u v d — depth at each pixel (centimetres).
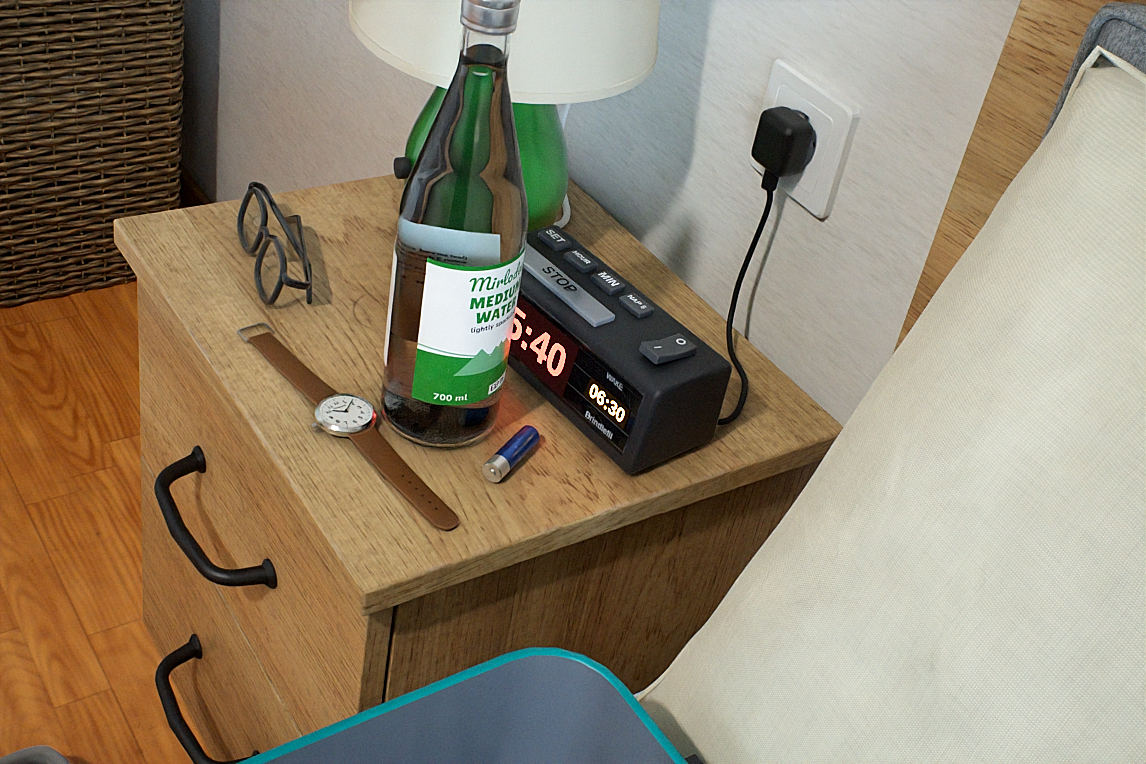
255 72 184.2
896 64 93.0
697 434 95.6
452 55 93.4
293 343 99.6
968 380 61.8
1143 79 66.0
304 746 61.7
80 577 154.3
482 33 78.5
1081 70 67.7
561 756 71.5
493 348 89.2
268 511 96.7
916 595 61.1
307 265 102.7
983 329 62.4
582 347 94.4
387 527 86.5
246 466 98.6
